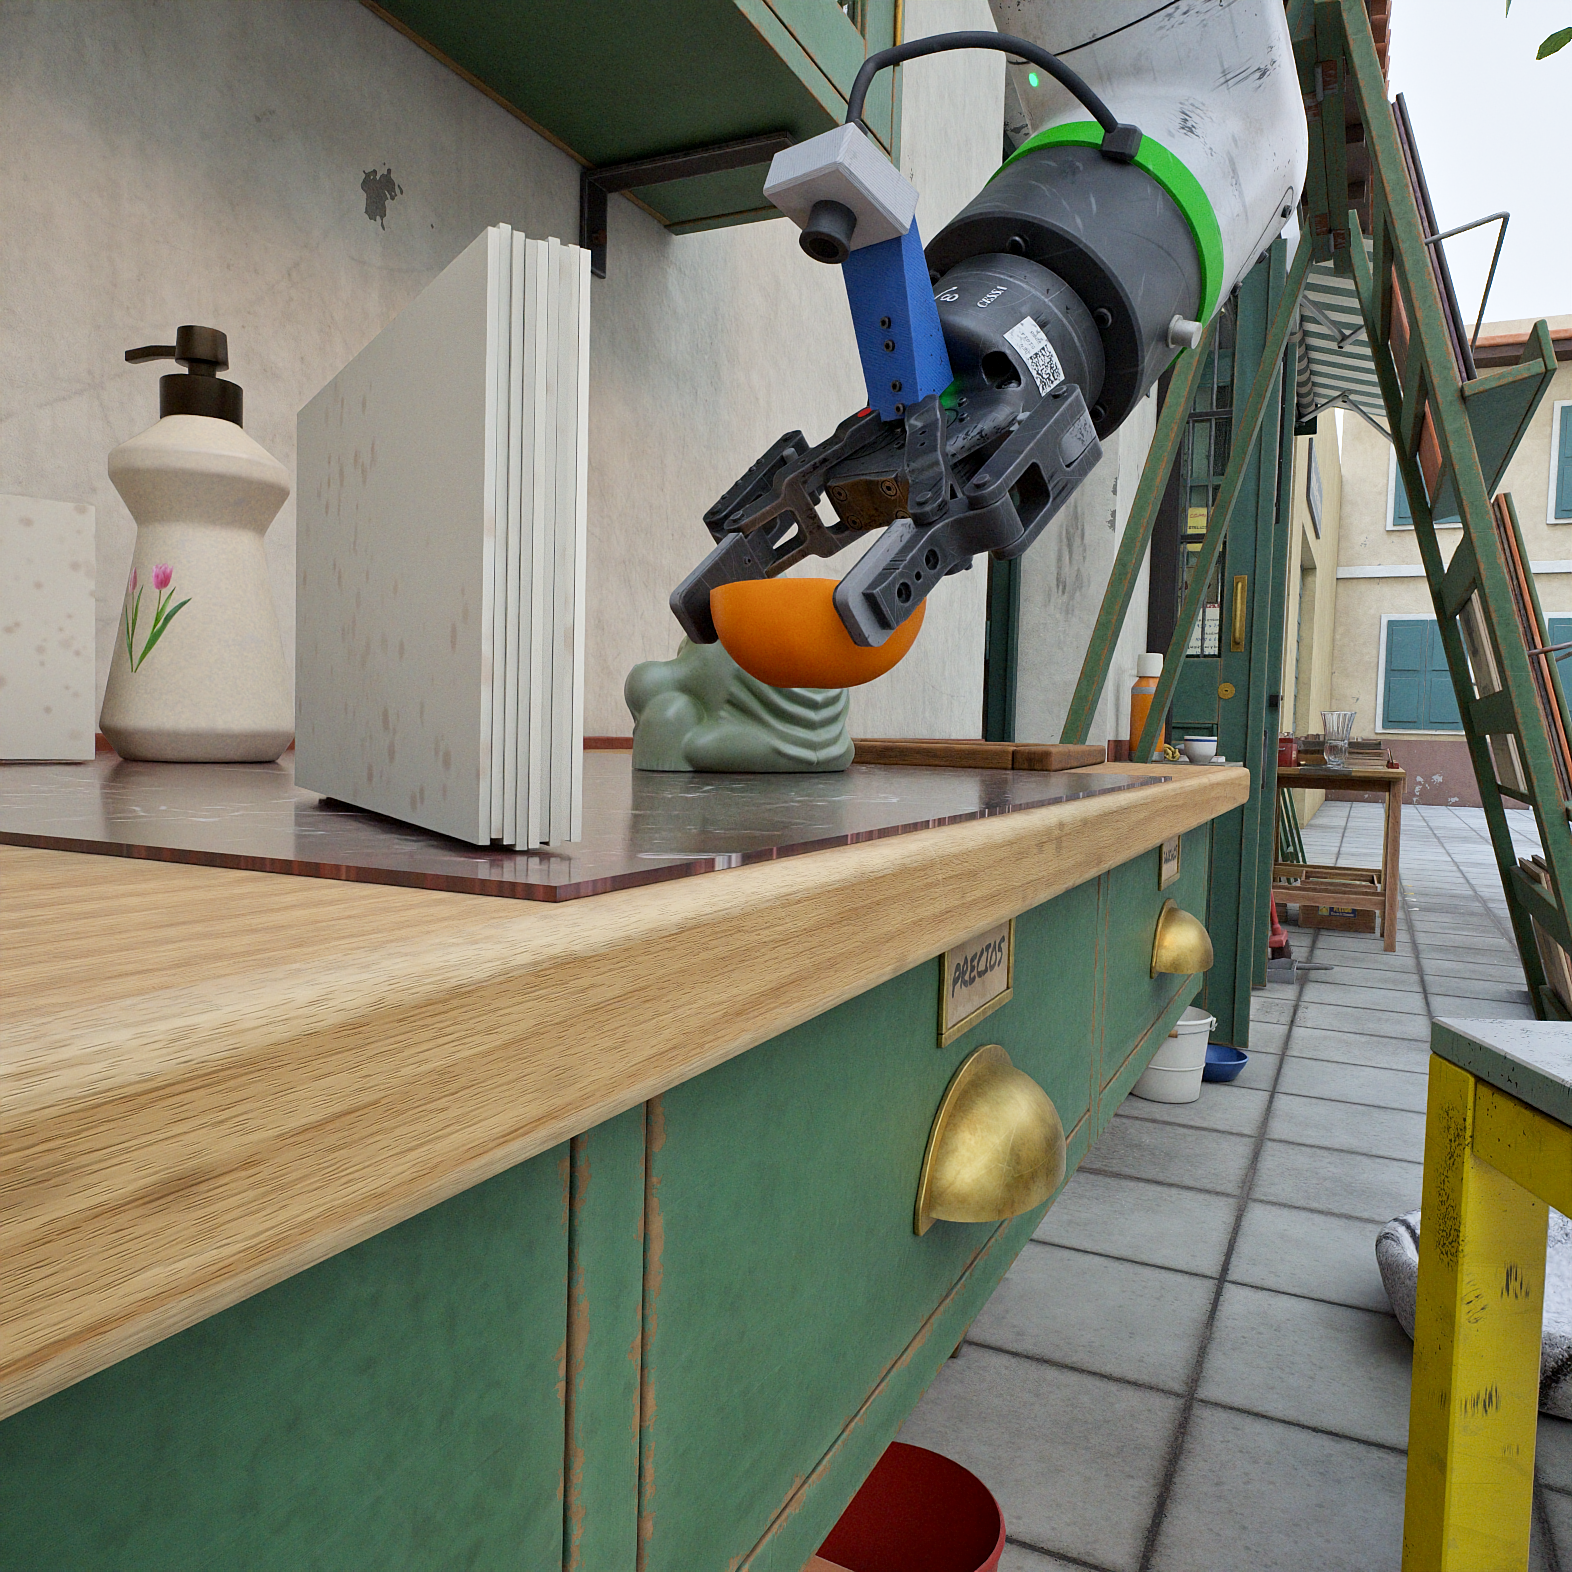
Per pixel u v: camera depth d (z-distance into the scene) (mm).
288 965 112
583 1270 196
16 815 232
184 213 633
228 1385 134
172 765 455
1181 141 451
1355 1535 1376
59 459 580
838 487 422
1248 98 469
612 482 997
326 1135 111
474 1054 129
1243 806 3455
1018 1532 1365
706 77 803
